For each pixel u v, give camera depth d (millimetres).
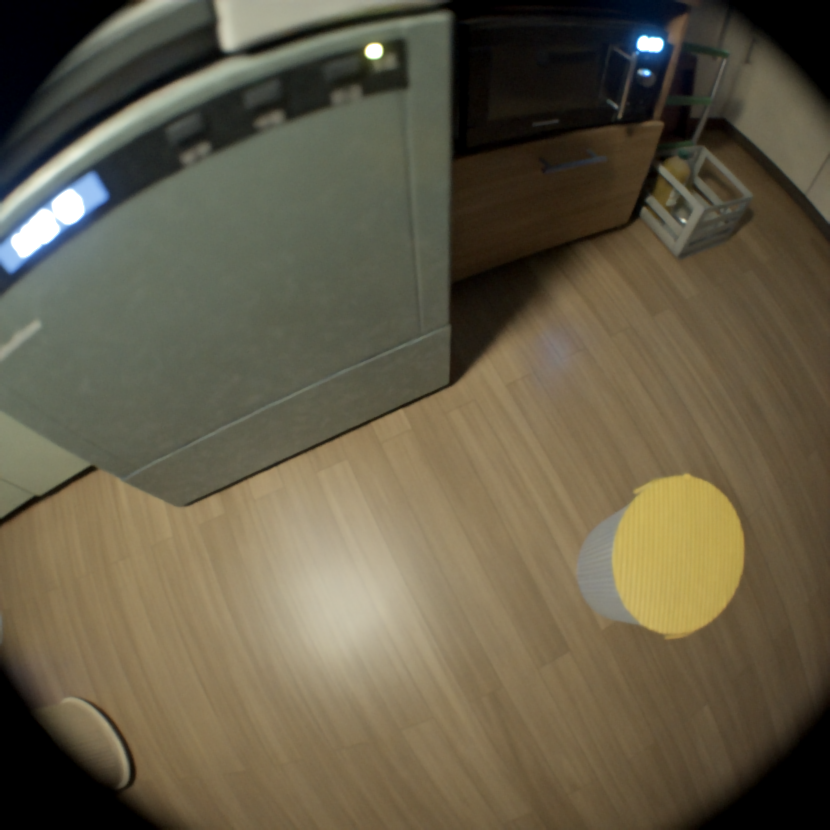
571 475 940
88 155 245
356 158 406
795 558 822
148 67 230
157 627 814
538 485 935
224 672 783
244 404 693
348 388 810
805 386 1004
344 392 815
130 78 229
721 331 1074
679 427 973
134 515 917
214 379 601
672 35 601
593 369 1034
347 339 680
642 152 897
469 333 1077
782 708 662
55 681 716
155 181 311
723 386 1010
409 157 434
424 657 805
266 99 298
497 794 670
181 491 837
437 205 517
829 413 968
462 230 923
